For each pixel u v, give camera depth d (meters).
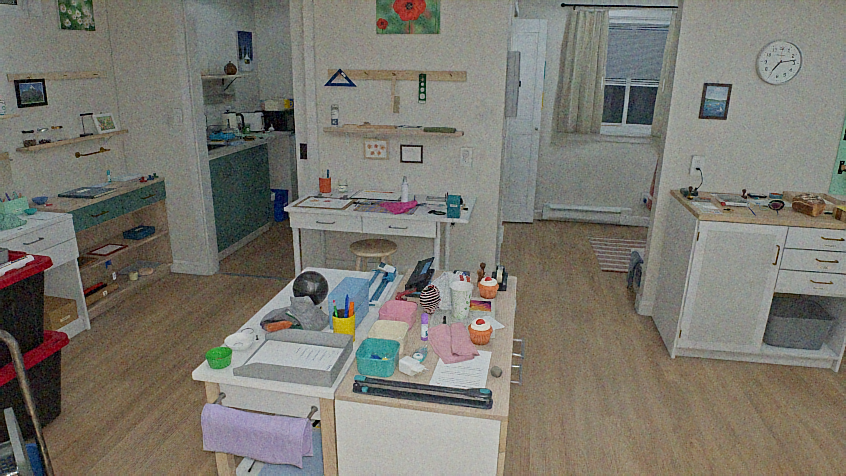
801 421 2.446
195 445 2.262
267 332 1.712
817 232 2.643
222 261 4.393
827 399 2.611
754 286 2.784
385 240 3.540
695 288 2.849
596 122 5.265
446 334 1.655
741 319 2.850
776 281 2.758
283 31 5.653
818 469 2.135
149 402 2.542
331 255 3.857
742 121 3.087
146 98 3.763
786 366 2.920
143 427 2.362
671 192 3.256
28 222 2.833
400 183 3.599
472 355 1.540
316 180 3.689
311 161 3.654
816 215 2.711
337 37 3.387
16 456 1.228
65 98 3.350
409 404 1.329
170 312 3.478
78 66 3.430
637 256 3.748
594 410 2.547
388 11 3.262
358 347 1.633
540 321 3.445
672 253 3.154
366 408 1.357
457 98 3.363
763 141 3.097
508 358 1.544
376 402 1.345
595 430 2.403
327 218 3.169
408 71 3.354
